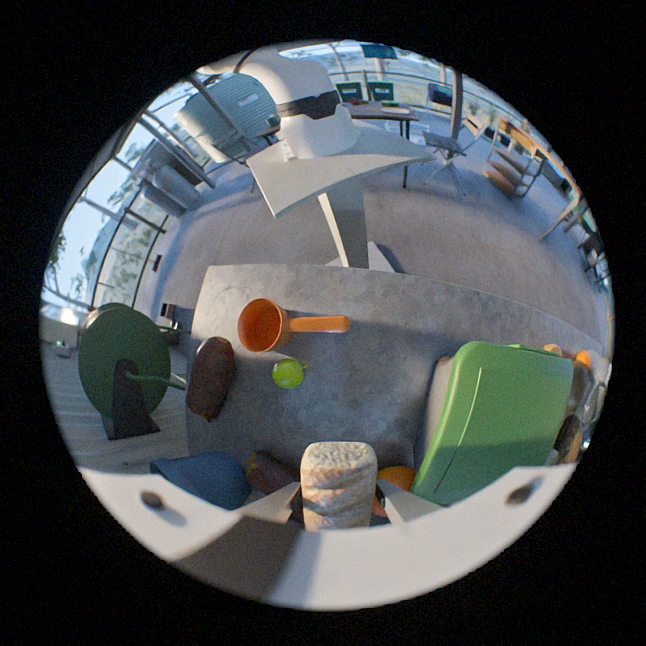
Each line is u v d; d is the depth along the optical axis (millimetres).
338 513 59
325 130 183
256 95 868
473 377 93
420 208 1099
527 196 743
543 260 706
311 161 244
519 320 154
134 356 316
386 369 198
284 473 174
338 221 461
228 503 135
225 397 226
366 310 214
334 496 62
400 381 192
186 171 1390
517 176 592
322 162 236
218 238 1589
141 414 300
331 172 225
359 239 586
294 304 239
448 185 1059
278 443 214
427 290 199
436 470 86
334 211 417
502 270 869
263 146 1107
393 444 180
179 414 535
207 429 249
